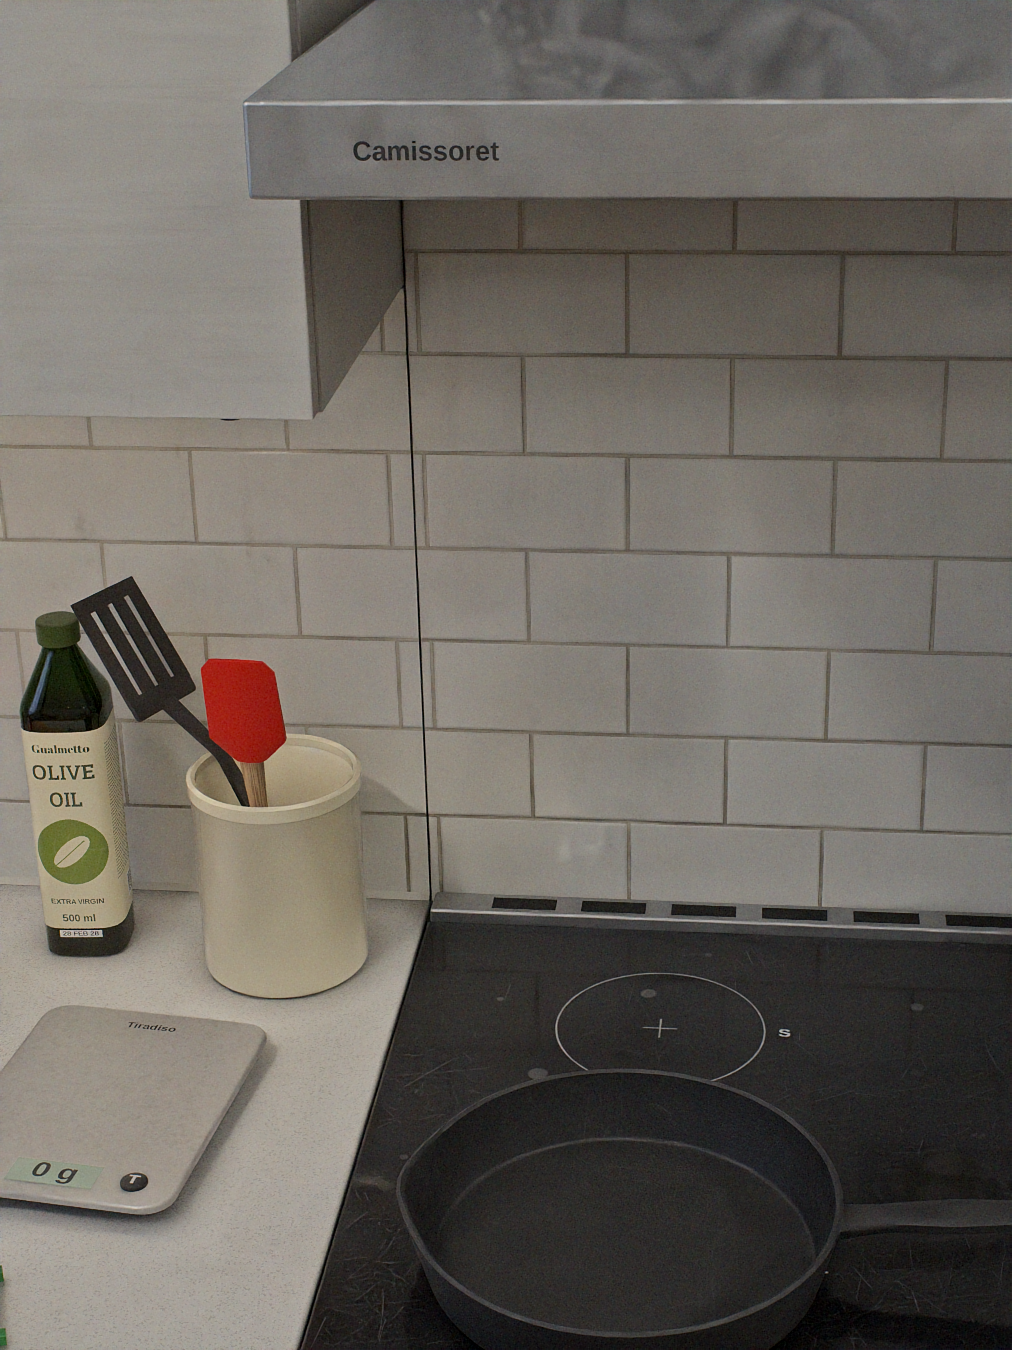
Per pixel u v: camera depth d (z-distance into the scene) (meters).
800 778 1.758
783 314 1.613
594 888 1.818
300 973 1.695
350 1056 1.635
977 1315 1.358
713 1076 1.592
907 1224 1.366
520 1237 1.427
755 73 1.095
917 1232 1.367
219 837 1.660
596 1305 1.367
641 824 1.790
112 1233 1.457
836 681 1.722
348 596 1.741
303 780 1.759
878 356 1.617
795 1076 1.590
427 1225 1.421
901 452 1.644
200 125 1.283
